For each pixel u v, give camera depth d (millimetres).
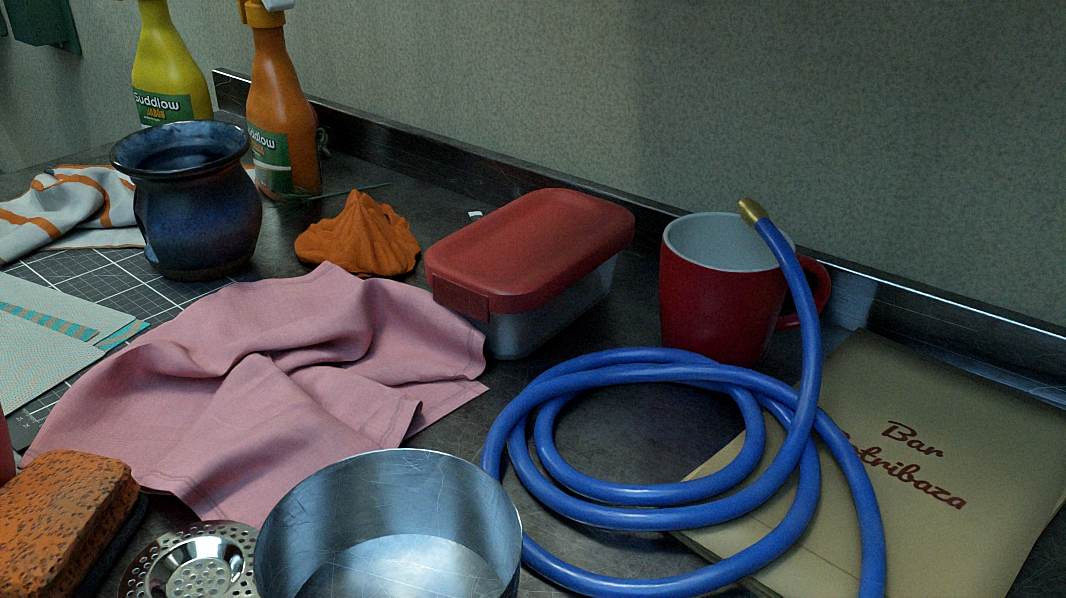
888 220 615
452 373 573
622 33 683
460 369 579
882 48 568
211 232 643
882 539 434
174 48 845
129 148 660
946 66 549
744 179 671
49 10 1179
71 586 408
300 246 718
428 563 440
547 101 757
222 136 688
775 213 667
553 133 768
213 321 616
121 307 643
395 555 444
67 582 406
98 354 587
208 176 632
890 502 471
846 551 441
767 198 666
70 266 695
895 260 624
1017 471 495
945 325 596
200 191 634
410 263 702
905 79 568
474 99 809
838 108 603
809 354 507
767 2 602
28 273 684
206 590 425
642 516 446
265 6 714
